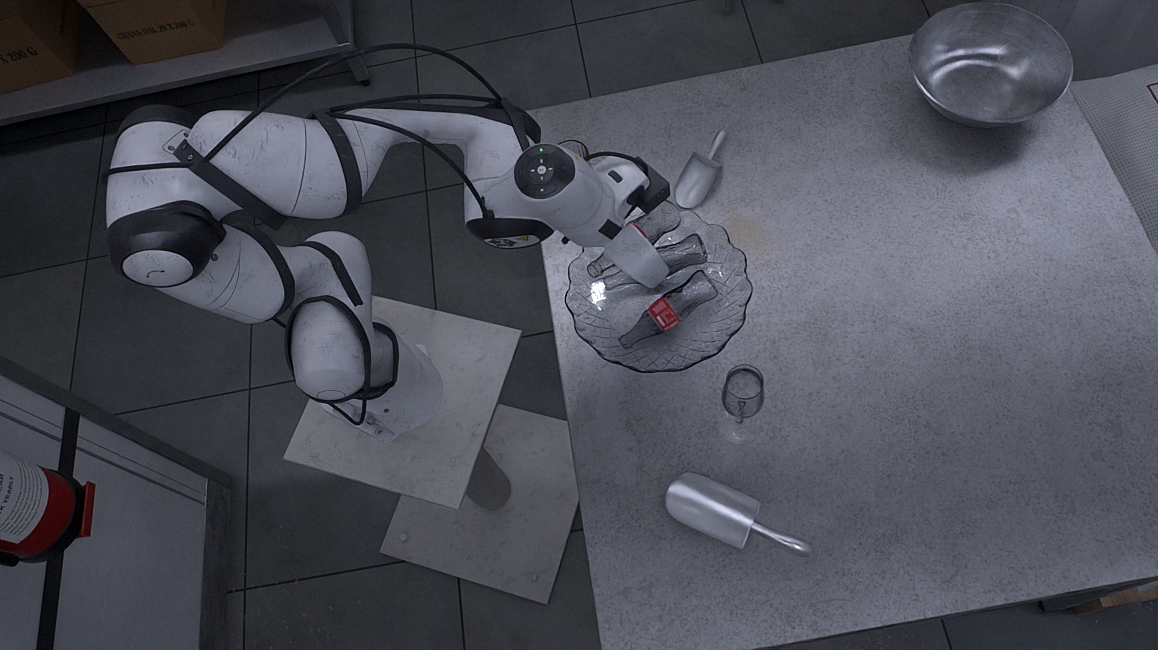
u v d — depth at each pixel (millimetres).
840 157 1479
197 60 2686
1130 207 1372
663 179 1159
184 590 1954
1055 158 1427
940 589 1159
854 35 2666
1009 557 1166
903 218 1413
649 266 1143
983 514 1194
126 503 1802
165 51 2673
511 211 1021
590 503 1269
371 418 1463
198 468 2113
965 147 1458
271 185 896
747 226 1440
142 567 1813
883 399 1284
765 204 1456
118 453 1809
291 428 2312
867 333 1333
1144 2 1933
